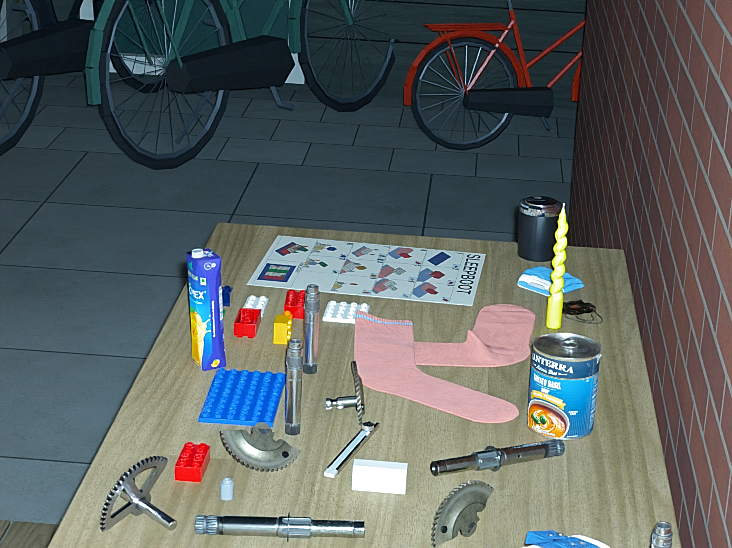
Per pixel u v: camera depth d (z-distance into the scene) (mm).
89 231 5187
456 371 2397
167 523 1921
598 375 2406
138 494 1940
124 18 6849
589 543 1853
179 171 5826
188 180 5731
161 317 4547
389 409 2266
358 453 2136
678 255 2450
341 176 5855
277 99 6135
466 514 1928
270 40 6041
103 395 4056
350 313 2568
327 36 6849
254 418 2198
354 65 6849
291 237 2914
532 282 2725
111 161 5903
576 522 1989
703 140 2263
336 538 1927
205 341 2344
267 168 5906
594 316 2625
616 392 2352
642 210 3014
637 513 2017
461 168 6013
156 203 5478
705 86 2280
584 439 2204
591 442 2197
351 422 2222
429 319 2582
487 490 1951
